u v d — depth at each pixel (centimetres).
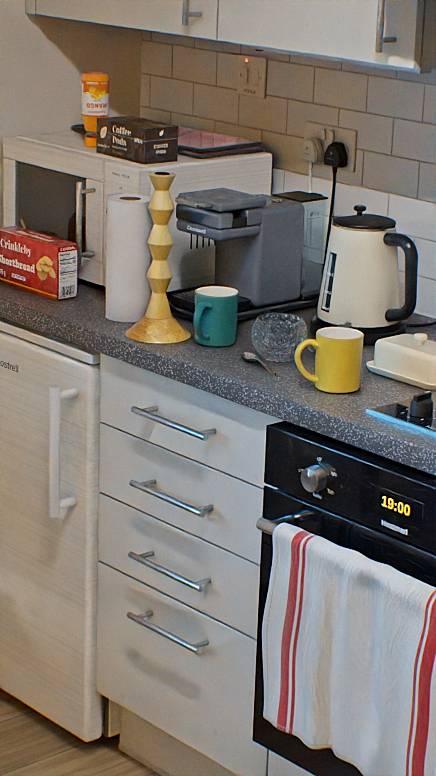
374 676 270.1
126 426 322.6
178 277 347.9
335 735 278.5
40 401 339.6
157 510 319.9
